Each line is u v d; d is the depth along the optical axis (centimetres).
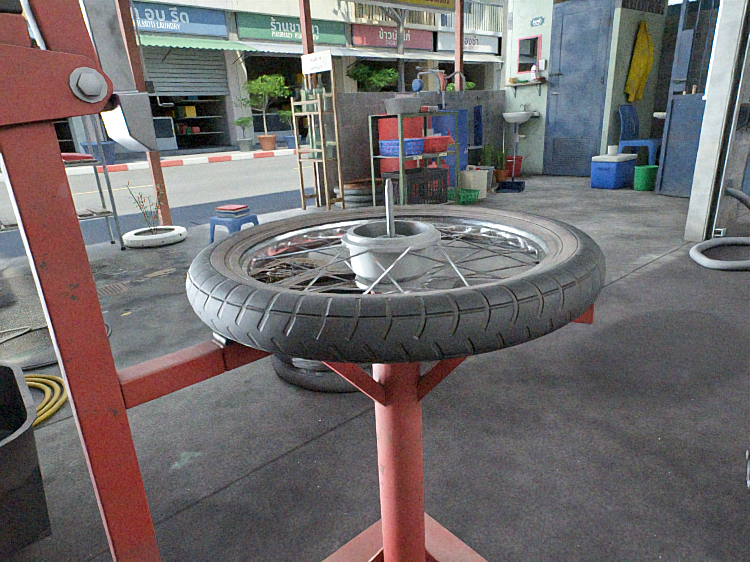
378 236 75.9
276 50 1293.7
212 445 137.4
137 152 1323.7
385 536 85.7
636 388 154.1
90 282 44.7
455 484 118.1
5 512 102.5
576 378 161.3
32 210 40.9
